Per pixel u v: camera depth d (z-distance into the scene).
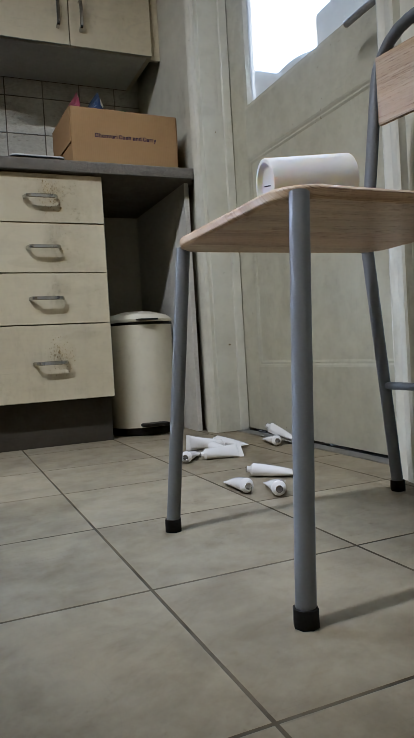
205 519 1.035
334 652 0.565
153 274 2.511
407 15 1.035
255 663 0.554
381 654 0.557
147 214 2.533
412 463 1.205
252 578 0.758
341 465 1.420
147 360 2.141
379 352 1.121
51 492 1.314
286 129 1.788
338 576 0.748
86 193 1.983
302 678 0.525
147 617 0.664
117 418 2.166
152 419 2.148
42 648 0.607
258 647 0.583
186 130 2.204
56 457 1.776
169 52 2.307
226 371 2.103
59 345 1.949
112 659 0.577
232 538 0.923
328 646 0.577
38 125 2.508
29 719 0.488
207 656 0.572
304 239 0.634
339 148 1.574
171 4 2.258
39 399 1.925
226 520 1.021
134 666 0.561
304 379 0.625
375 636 0.591
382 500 1.090
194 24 2.063
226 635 0.612
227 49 2.092
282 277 1.875
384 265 1.445
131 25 2.330
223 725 0.466
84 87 2.582
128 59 2.370
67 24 2.235
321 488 1.207
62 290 1.953
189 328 2.186
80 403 2.035
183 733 0.459
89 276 1.987
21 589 0.767
